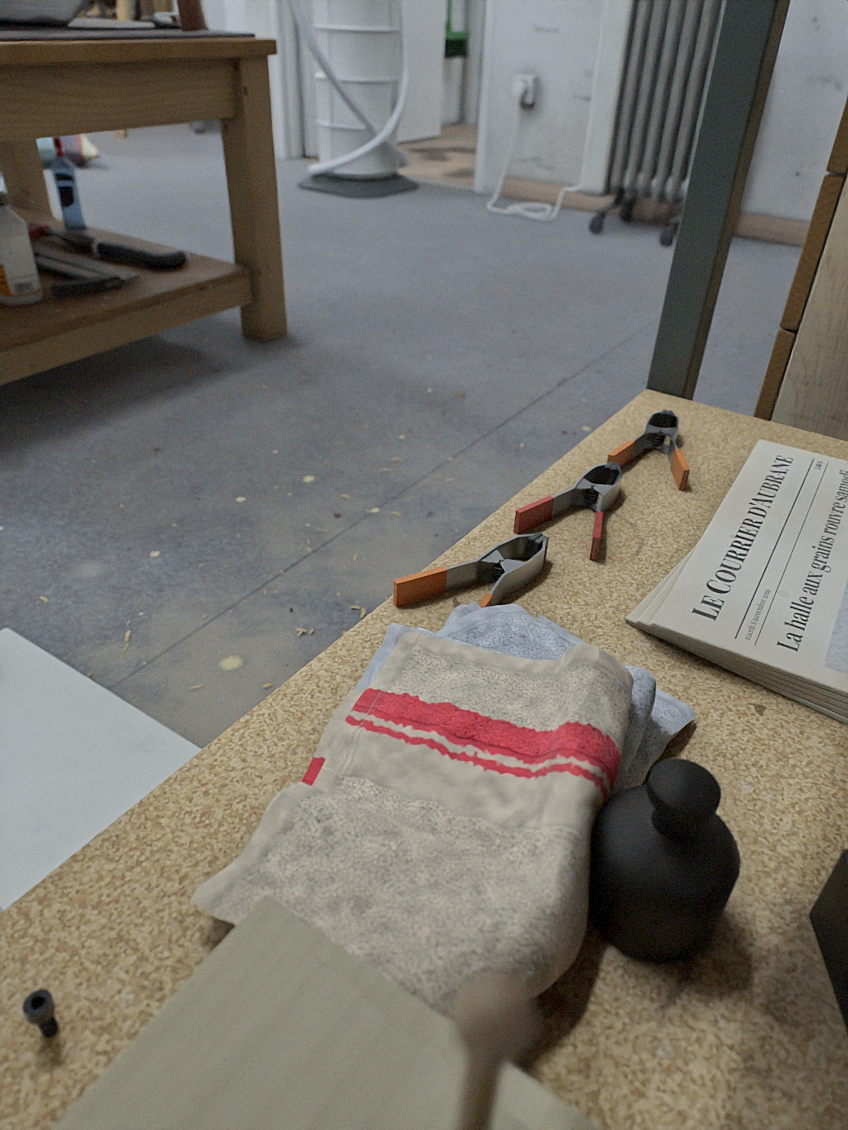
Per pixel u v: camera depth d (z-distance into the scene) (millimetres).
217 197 2420
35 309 1157
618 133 2108
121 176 2633
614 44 1978
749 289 1802
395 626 448
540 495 628
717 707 444
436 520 970
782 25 640
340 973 245
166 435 1131
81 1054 291
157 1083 219
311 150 3016
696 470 670
